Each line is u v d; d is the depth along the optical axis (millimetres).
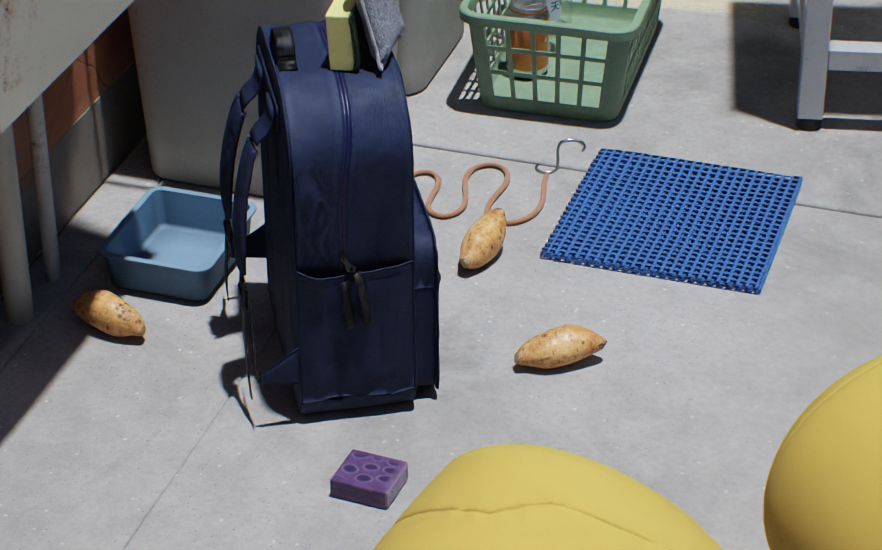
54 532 2753
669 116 3590
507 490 2105
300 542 2736
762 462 2859
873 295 3168
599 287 3189
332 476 2799
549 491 2093
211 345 3078
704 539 2130
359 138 2740
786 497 2472
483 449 2192
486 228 3219
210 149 3375
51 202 3145
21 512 2785
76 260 3255
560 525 2067
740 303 3154
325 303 2833
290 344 2930
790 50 3773
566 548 2054
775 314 3131
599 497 2091
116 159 3472
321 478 2838
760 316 3127
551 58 3745
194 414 2949
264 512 2783
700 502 2794
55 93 3241
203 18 3250
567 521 2069
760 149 3504
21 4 2599
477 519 2091
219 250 3161
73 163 3332
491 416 2942
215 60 3283
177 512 2784
